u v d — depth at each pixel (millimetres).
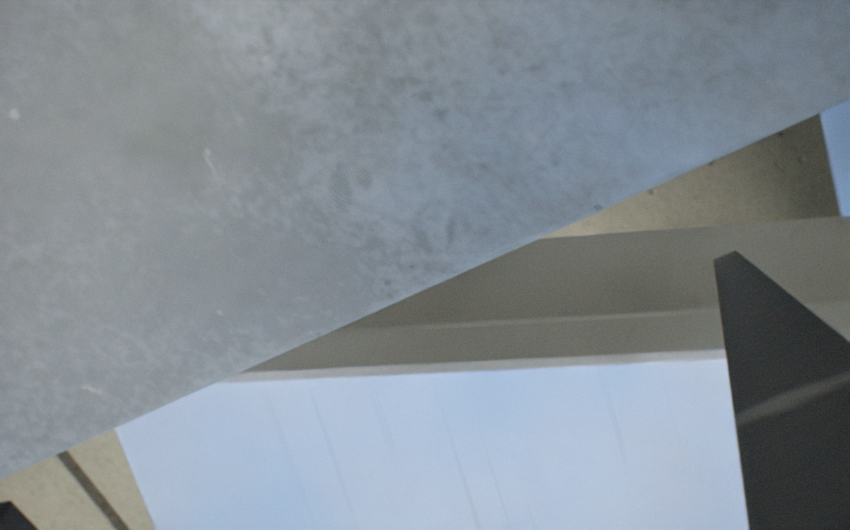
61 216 312
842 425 112
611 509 448
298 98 289
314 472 469
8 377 333
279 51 286
